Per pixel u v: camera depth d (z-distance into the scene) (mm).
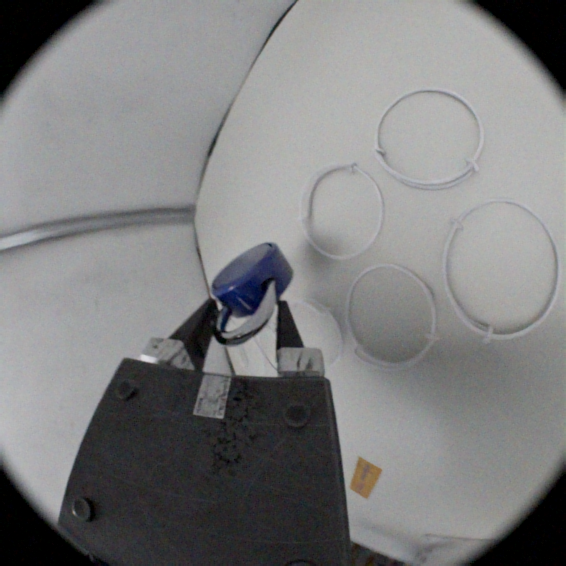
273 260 102
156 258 411
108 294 316
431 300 90
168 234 433
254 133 210
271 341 245
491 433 57
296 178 168
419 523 76
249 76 199
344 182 131
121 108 168
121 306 325
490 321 68
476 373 73
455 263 83
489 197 60
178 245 450
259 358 281
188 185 397
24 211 167
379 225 115
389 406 123
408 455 105
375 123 99
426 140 78
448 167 74
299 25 107
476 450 62
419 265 100
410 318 108
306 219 157
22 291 188
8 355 124
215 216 341
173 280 407
